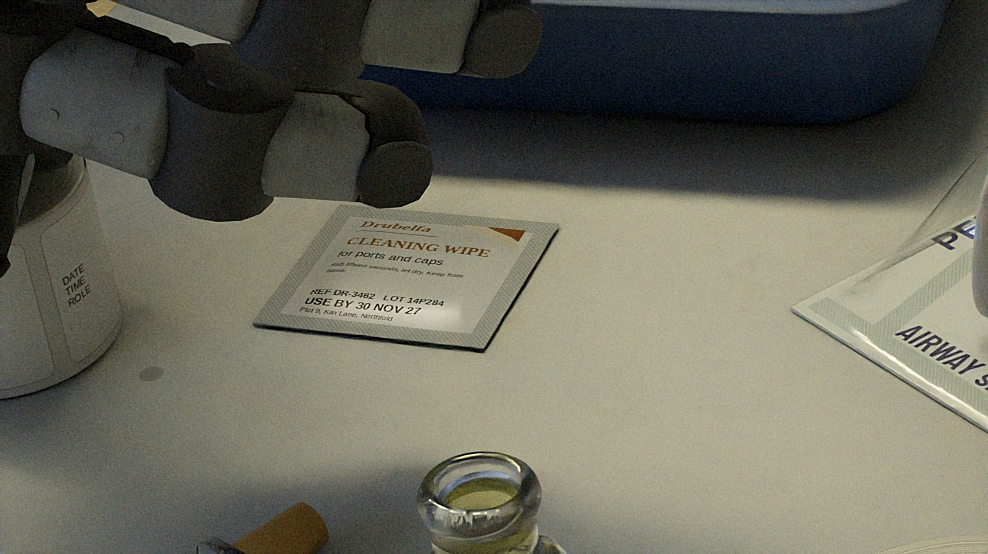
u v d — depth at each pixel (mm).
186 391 549
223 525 508
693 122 618
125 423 542
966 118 604
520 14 472
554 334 550
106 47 487
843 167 592
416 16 467
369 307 564
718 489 498
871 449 503
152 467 527
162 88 483
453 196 603
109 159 491
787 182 590
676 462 507
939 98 613
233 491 517
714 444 510
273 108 482
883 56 591
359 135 489
